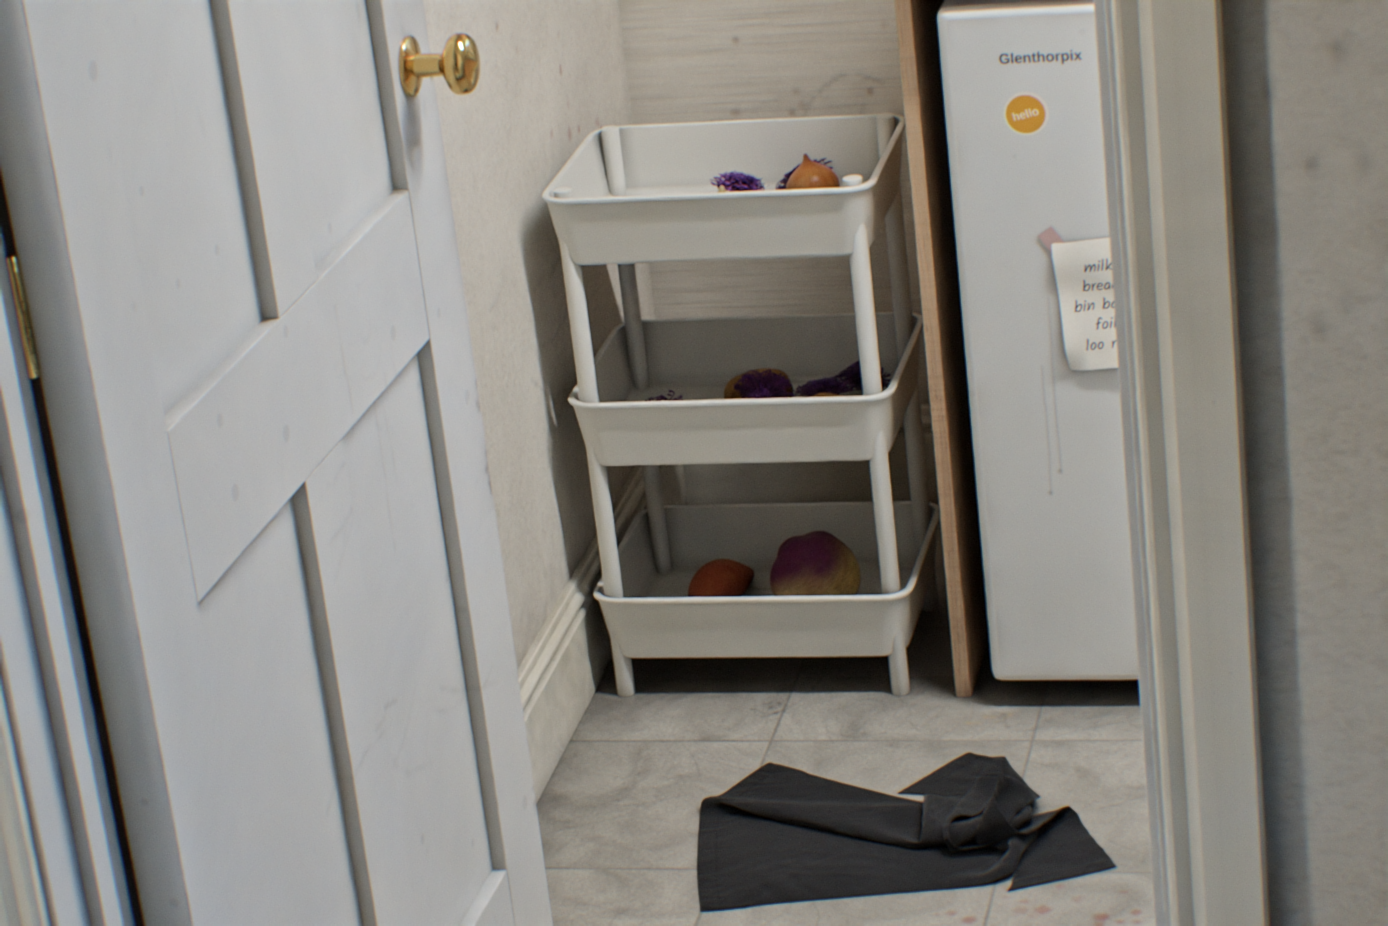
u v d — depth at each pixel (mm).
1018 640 3995
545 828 3883
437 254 3115
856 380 4152
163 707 2530
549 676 4002
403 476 3066
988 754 3933
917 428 4220
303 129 2841
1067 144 3752
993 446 3908
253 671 2731
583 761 4028
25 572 2403
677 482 4627
